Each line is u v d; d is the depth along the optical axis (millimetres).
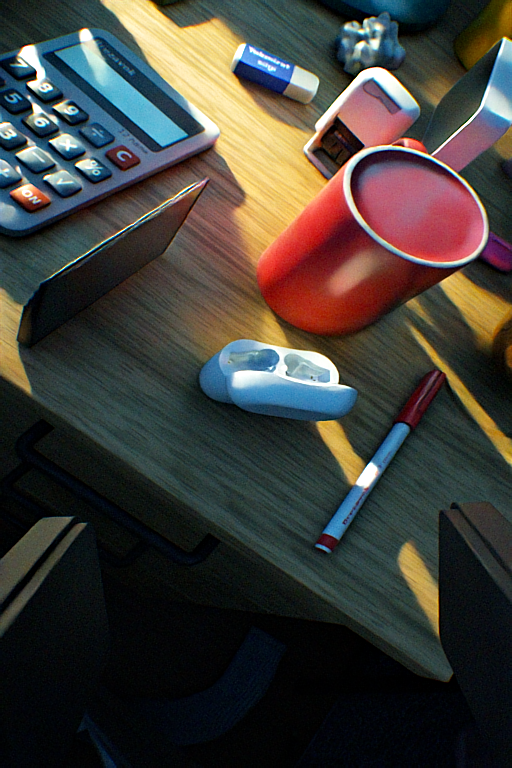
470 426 386
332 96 447
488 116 389
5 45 355
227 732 963
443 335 405
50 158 321
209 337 338
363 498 328
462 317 418
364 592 319
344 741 1019
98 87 353
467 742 1082
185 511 313
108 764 770
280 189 396
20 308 303
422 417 374
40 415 308
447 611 98
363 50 435
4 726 66
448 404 386
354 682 915
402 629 320
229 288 354
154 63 393
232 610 1032
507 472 385
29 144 323
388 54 439
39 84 335
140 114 357
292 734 994
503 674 73
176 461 306
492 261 437
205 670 982
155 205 355
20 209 308
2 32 357
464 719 1113
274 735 987
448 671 322
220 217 370
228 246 364
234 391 265
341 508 324
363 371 370
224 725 946
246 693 980
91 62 357
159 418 310
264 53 418
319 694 1038
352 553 325
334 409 272
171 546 370
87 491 362
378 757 1031
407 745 1057
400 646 316
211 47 418
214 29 425
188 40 412
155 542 367
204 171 378
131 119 353
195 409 320
